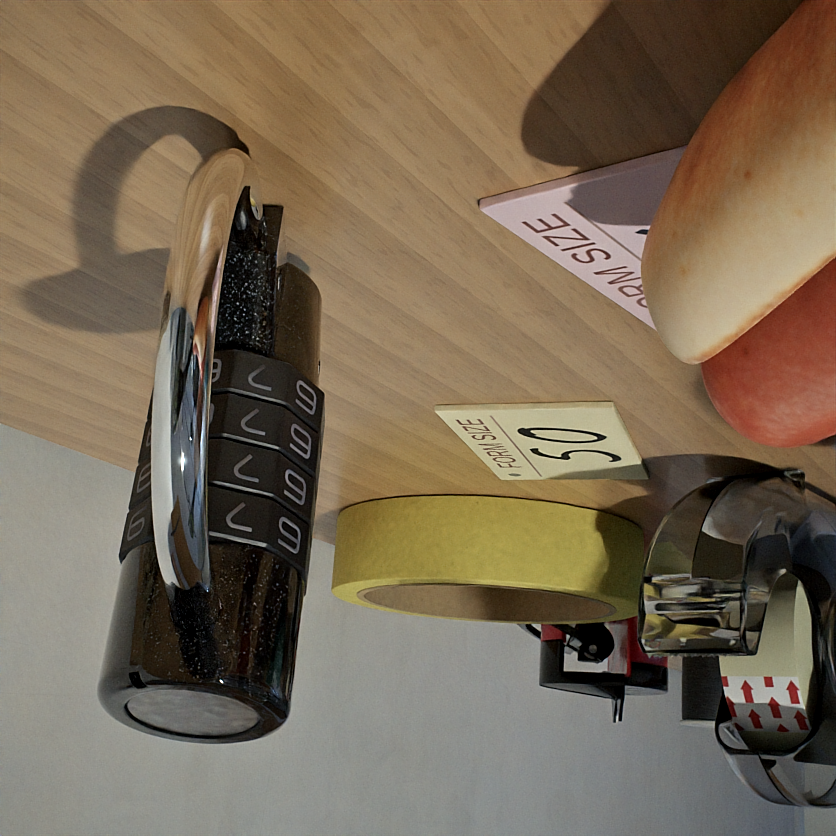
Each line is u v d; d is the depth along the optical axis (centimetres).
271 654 15.4
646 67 13.6
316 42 13.5
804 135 9.8
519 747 61.6
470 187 16.6
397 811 50.1
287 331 18.0
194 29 13.4
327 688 46.0
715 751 95.4
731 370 13.1
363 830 47.7
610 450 28.6
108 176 17.0
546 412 26.0
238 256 17.0
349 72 14.1
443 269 19.4
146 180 17.1
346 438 29.8
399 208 17.4
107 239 19.1
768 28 12.7
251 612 15.4
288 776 43.4
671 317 12.1
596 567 35.1
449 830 54.2
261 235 17.1
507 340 22.3
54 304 22.1
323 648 46.0
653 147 15.3
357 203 17.3
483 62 13.7
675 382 24.0
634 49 13.3
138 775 36.4
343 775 46.6
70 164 16.8
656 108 14.4
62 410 29.0
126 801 35.9
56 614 33.9
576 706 69.2
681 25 12.8
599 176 15.8
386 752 49.7
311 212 17.7
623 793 75.3
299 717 44.2
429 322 21.7
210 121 15.4
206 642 15.1
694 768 89.8
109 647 15.5
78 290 21.3
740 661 29.4
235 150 15.0
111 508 36.2
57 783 33.5
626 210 16.6
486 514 34.5
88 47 13.9
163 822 37.3
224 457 16.3
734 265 11.0
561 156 15.6
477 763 57.2
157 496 13.3
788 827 117.5
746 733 29.9
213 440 16.5
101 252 19.6
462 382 24.9
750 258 10.9
